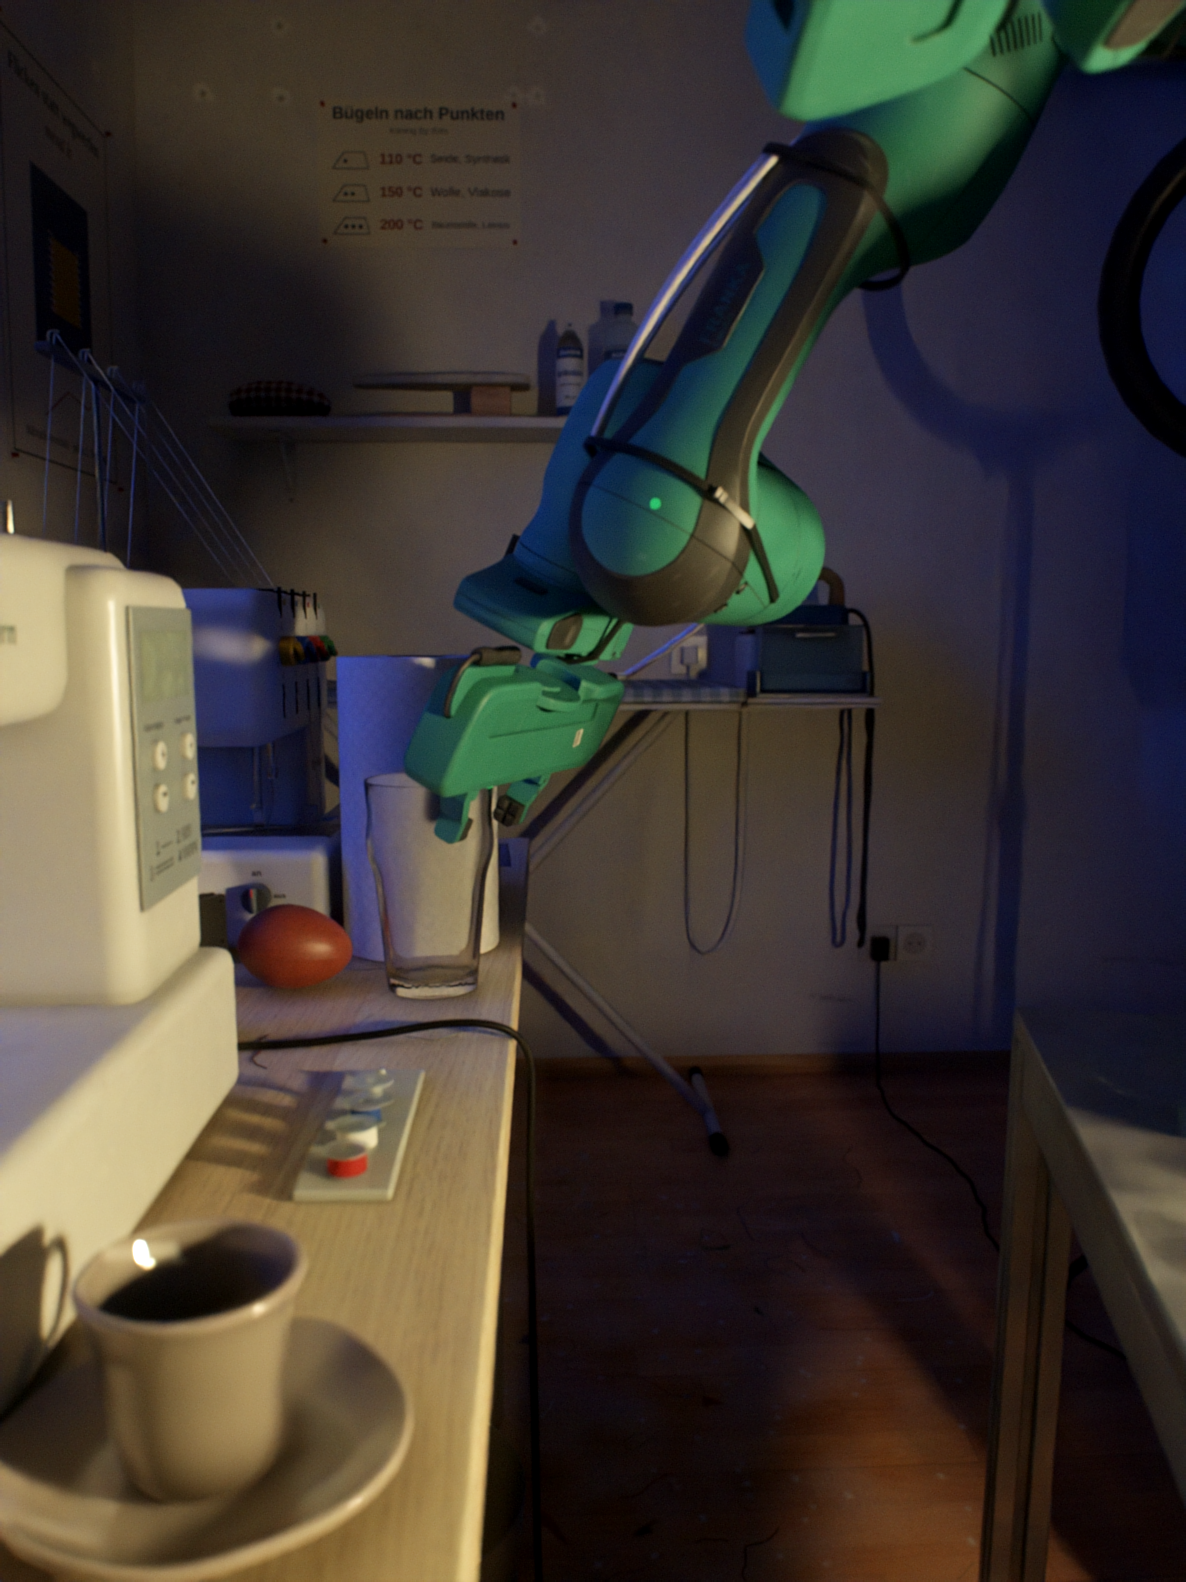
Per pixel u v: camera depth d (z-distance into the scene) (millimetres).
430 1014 783
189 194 2430
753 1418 1509
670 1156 2282
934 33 370
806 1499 1362
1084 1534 1300
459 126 2432
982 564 2595
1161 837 2693
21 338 1884
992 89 573
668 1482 1392
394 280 2469
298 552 2535
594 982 2685
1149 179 1441
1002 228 2503
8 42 1816
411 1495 342
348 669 891
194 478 2506
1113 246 1471
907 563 2589
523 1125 2426
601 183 2460
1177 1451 423
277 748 1086
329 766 2597
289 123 2419
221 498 2513
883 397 2540
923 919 2696
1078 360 2545
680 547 583
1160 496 2591
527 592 697
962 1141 2342
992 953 2713
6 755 510
